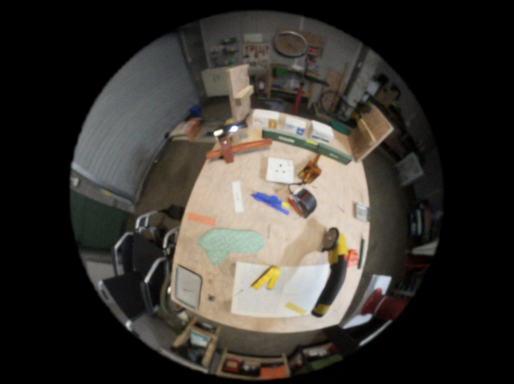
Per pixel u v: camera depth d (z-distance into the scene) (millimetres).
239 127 346
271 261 281
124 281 235
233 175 366
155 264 394
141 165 1069
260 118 400
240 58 1126
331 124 1184
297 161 385
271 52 916
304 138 362
